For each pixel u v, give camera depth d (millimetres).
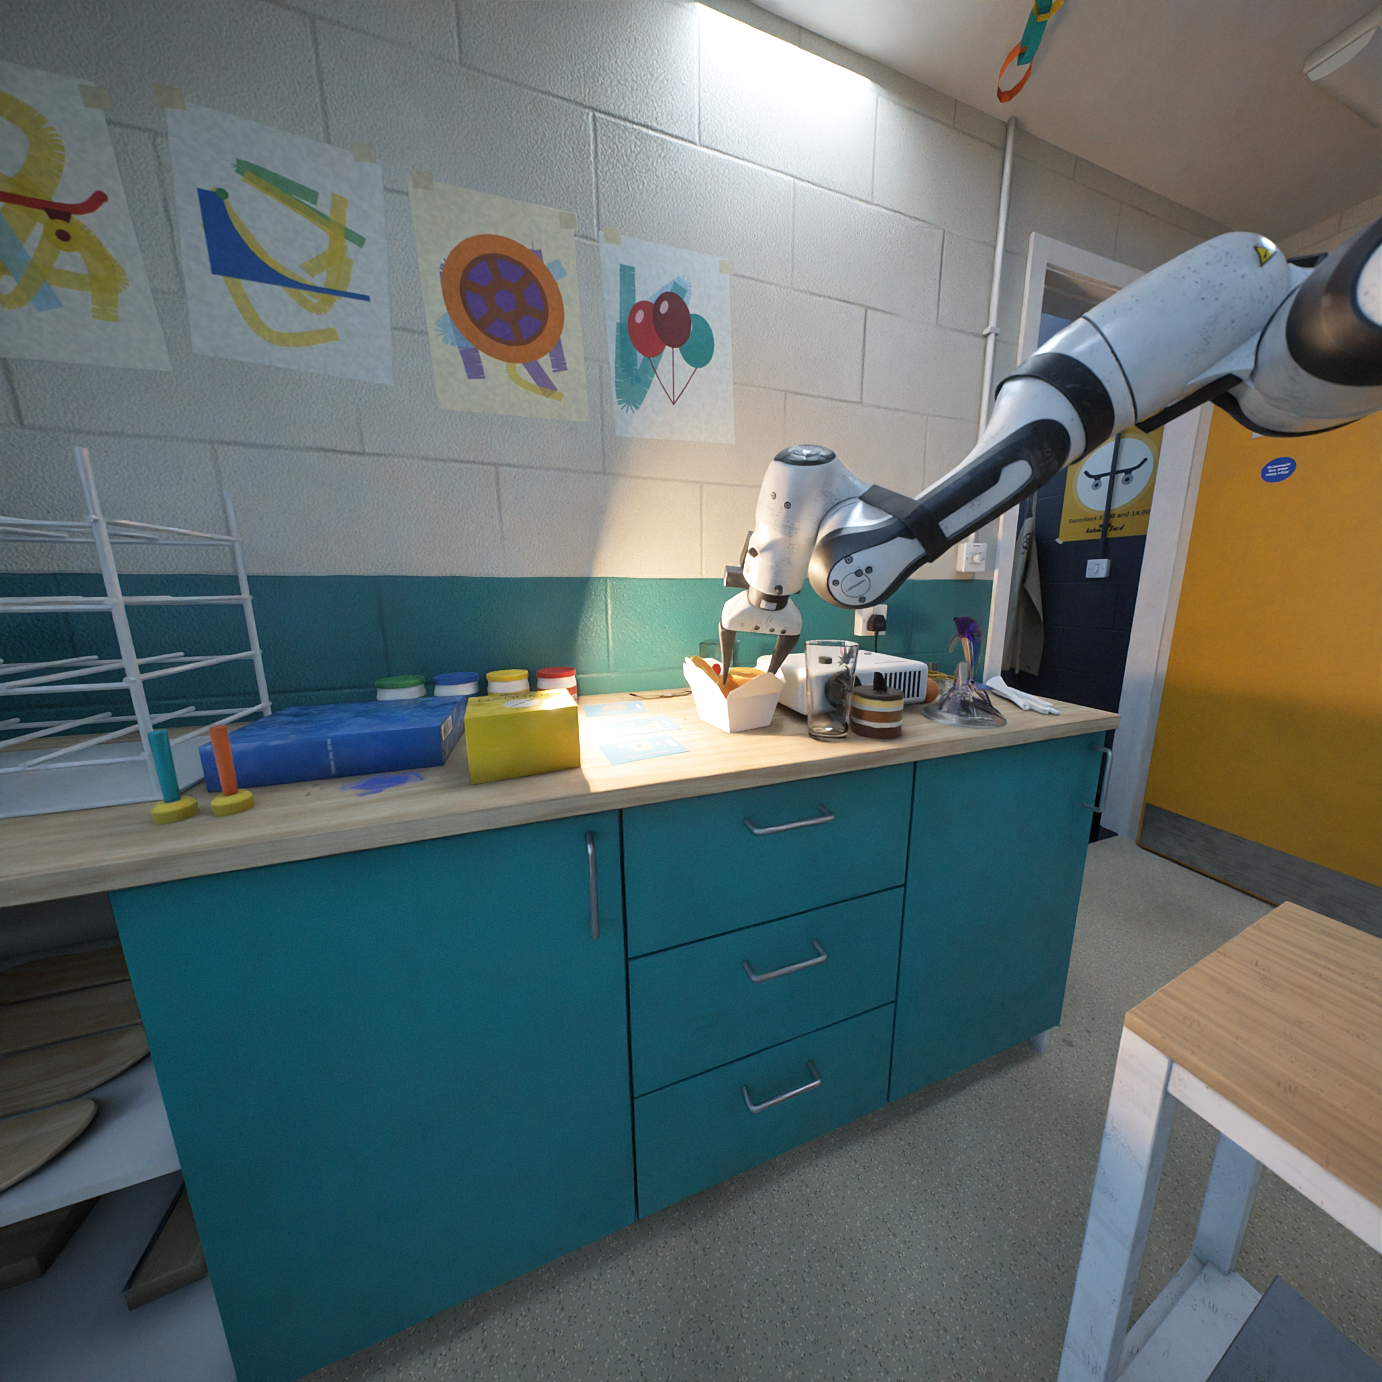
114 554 774
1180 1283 649
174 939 468
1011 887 921
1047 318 2084
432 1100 589
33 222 685
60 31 665
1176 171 1347
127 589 787
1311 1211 825
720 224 1010
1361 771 1412
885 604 1332
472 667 990
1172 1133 943
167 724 834
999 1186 860
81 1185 494
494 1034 602
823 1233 797
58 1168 509
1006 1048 1011
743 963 720
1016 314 1318
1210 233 1528
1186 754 1805
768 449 1134
